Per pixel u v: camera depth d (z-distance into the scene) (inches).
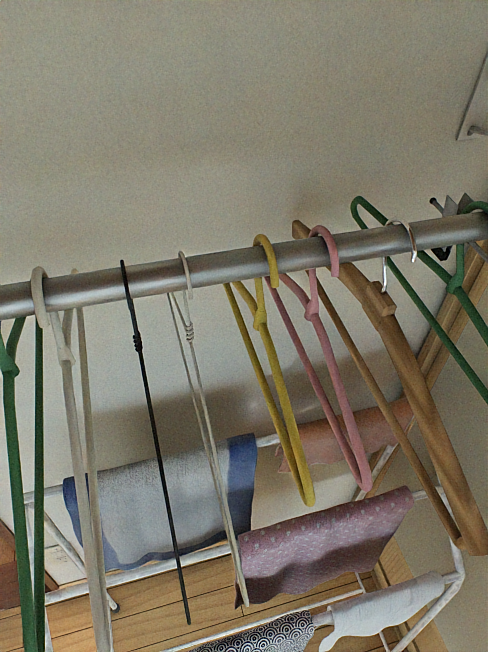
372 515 33.04
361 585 54.95
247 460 32.15
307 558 36.00
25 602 13.16
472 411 36.77
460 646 44.66
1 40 17.63
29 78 18.74
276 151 23.87
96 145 21.29
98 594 13.48
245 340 20.11
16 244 23.72
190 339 17.01
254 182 24.81
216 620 57.56
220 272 14.63
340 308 34.10
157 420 38.04
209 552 31.20
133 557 38.39
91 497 16.39
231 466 32.28
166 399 36.34
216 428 41.31
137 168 22.57
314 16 19.89
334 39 20.76
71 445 14.75
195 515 36.83
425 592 33.63
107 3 17.69
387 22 20.85
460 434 38.77
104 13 17.88
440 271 19.53
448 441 15.92
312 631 32.08
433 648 50.64
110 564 39.44
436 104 24.39
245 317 32.09
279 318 33.10
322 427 32.86
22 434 34.71
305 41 20.50
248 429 42.90
